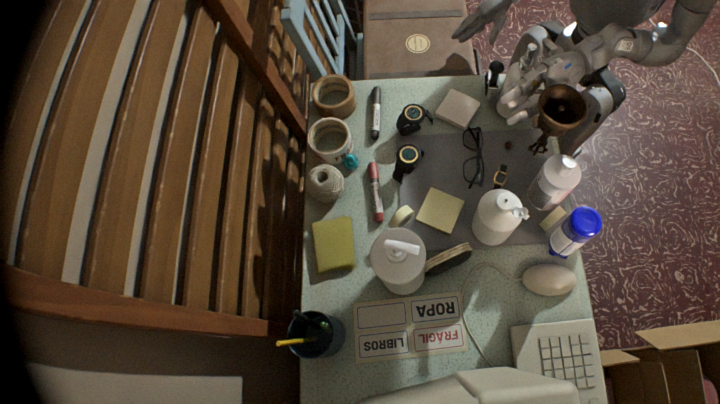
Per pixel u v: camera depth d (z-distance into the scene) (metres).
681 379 0.998
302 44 0.811
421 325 0.711
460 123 0.846
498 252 0.766
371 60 1.075
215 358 0.694
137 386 0.472
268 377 0.937
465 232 0.773
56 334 0.348
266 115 0.927
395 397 0.517
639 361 1.147
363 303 0.721
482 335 0.710
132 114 0.474
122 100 0.485
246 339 0.837
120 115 0.460
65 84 0.364
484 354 0.699
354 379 0.676
